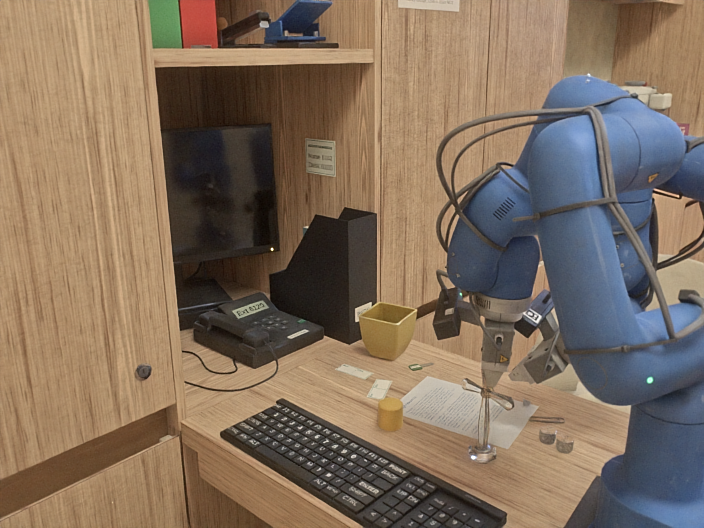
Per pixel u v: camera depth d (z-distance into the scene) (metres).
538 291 1.998
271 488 0.938
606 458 0.969
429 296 1.556
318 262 1.359
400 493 0.870
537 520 0.842
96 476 0.981
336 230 1.301
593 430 1.041
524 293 0.855
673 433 0.654
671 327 0.587
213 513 1.173
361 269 1.334
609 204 0.582
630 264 0.883
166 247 0.994
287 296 1.453
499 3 1.533
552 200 0.605
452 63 1.442
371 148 1.312
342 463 0.935
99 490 0.989
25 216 0.830
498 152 1.662
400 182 1.388
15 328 0.849
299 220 1.506
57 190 0.854
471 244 0.800
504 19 1.562
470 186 0.778
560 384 1.786
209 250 1.474
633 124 0.628
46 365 0.889
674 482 0.669
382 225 1.371
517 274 0.841
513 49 1.619
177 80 1.590
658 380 0.590
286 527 0.962
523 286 0.851
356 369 1.247
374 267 1.364
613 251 0.583
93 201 0.893
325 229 1.322
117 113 0.894
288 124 1.458
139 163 0.933
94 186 0.890
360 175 1.348
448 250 0.853
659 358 0.589
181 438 1.087
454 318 0.853
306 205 1.479
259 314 1.424
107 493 1.001
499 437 1.023
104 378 0.958
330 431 1.014
